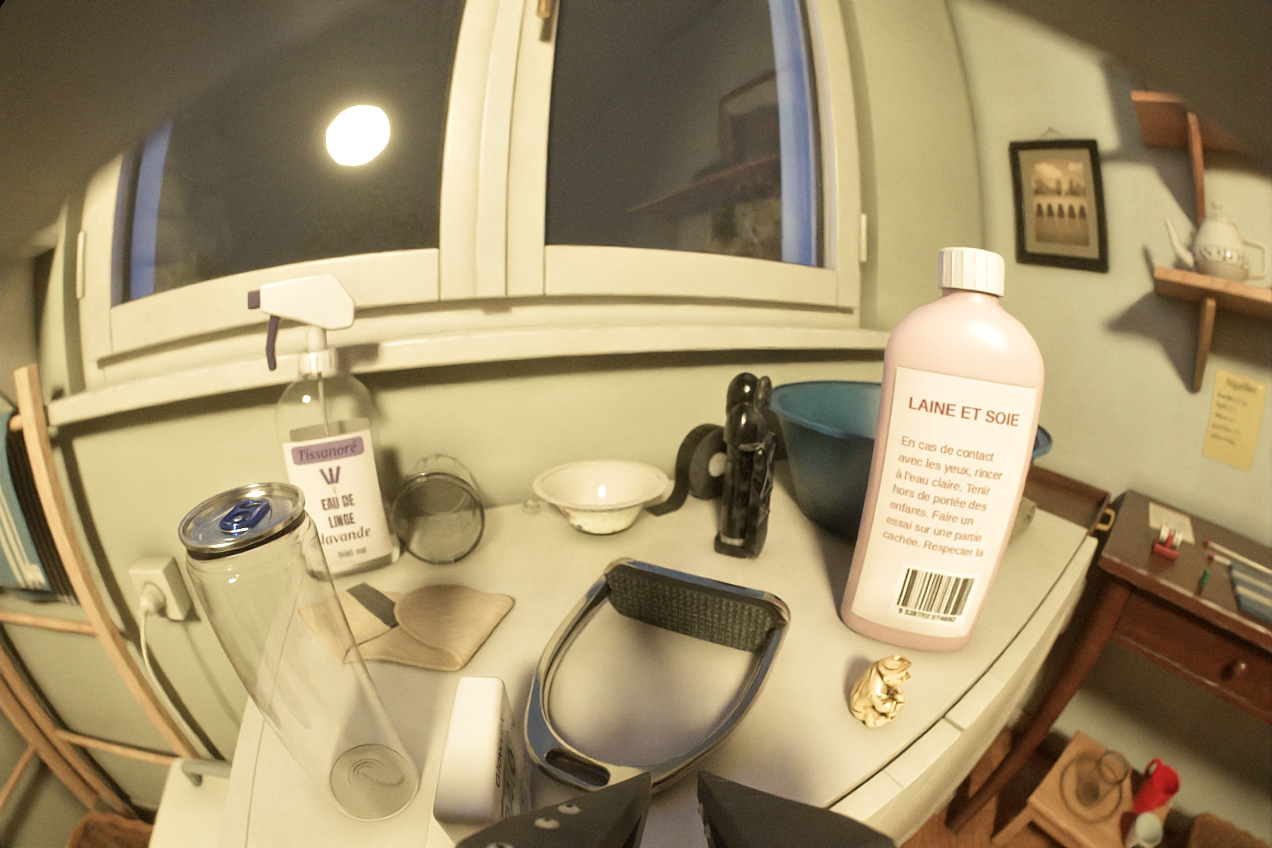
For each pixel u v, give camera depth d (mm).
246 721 153
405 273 406
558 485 457
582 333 447
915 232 699
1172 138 277
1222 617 171
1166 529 319
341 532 314
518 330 425
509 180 426
